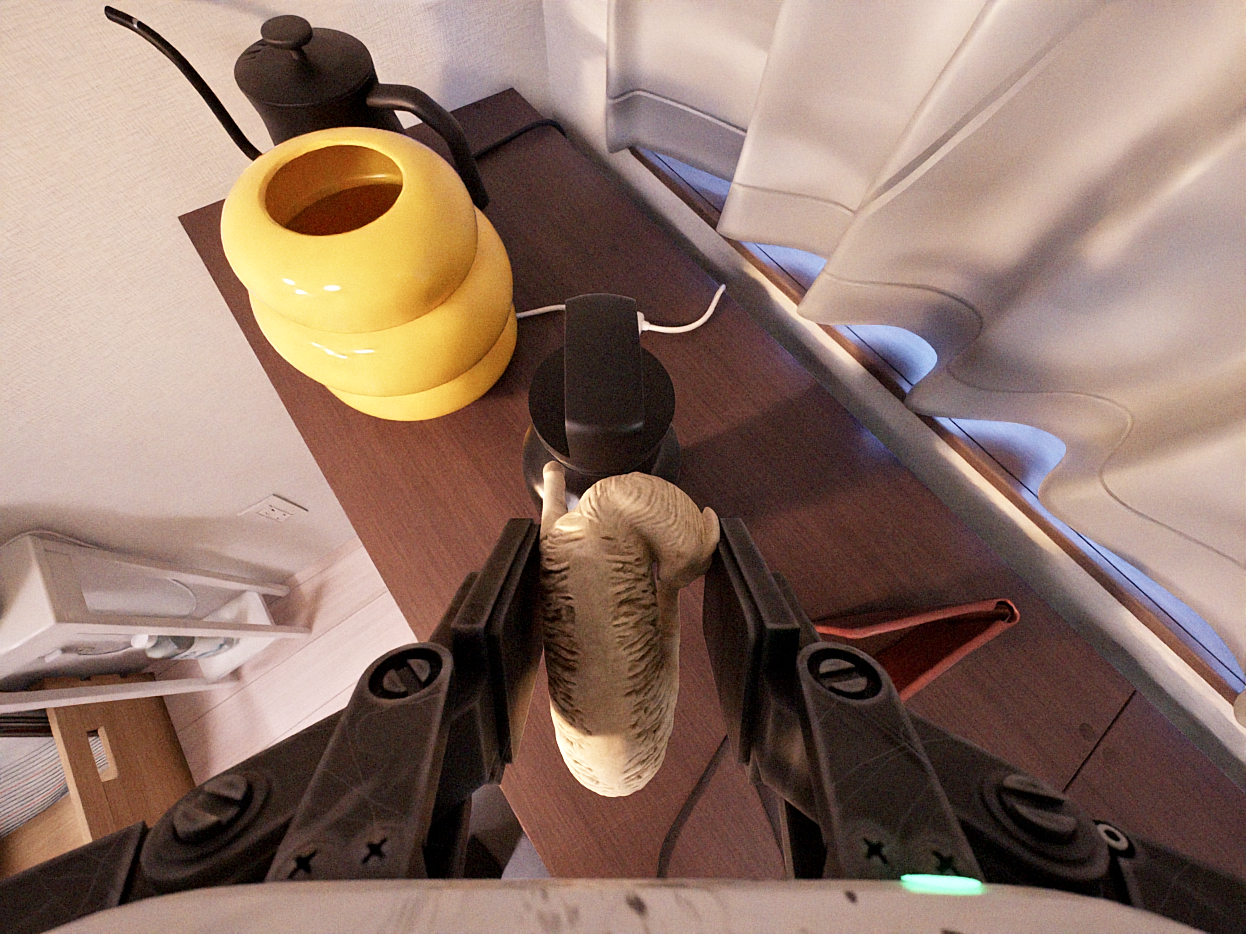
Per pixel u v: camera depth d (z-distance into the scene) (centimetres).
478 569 37.0
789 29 32.2
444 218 27.6
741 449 42.2
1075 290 27.4
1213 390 30.5
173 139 45.2
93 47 38.2
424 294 27.9
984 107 27.2
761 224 46.4
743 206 45.2
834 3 30.7
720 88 44.5
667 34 42.8
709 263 58.2
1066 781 33.3
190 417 68.6
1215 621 35.2
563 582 8.7
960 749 5.8
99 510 70.9
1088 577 40.7
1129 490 32.2
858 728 5.5
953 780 5.5
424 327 29.6
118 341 55.4
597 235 51.5
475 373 35.8
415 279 26.9
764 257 49.5
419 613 35.5
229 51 43.1
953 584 38.4
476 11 52.6
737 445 42.4
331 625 115.9
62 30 36.7
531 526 10.2
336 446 40.4
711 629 10.2
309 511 103.9
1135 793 33.3
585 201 53.5
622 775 8.6
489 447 41.1
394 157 28.3
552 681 9.1
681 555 9.2
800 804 6.6
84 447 62.3
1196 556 33.2
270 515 95.5
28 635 59.9
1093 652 36.9
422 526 38.1
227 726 106.6
